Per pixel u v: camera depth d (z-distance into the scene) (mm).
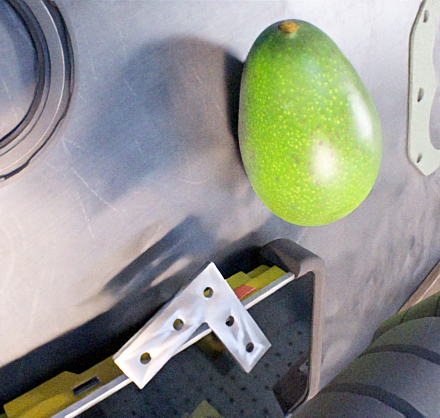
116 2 160
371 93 284
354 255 346
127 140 184
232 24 197
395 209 365
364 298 387
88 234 188
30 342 188
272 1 206
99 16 158
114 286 207
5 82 146
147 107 185
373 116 182
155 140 193
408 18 282
